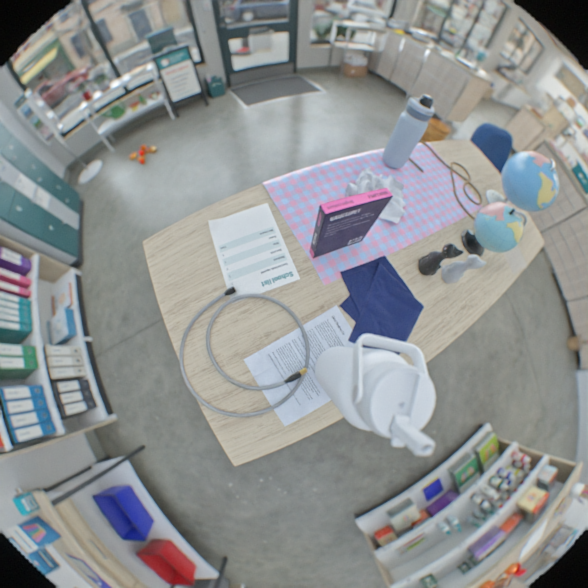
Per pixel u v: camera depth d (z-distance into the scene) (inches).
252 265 16.49
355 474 44.00
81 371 41.02
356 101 77.64
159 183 62.91
